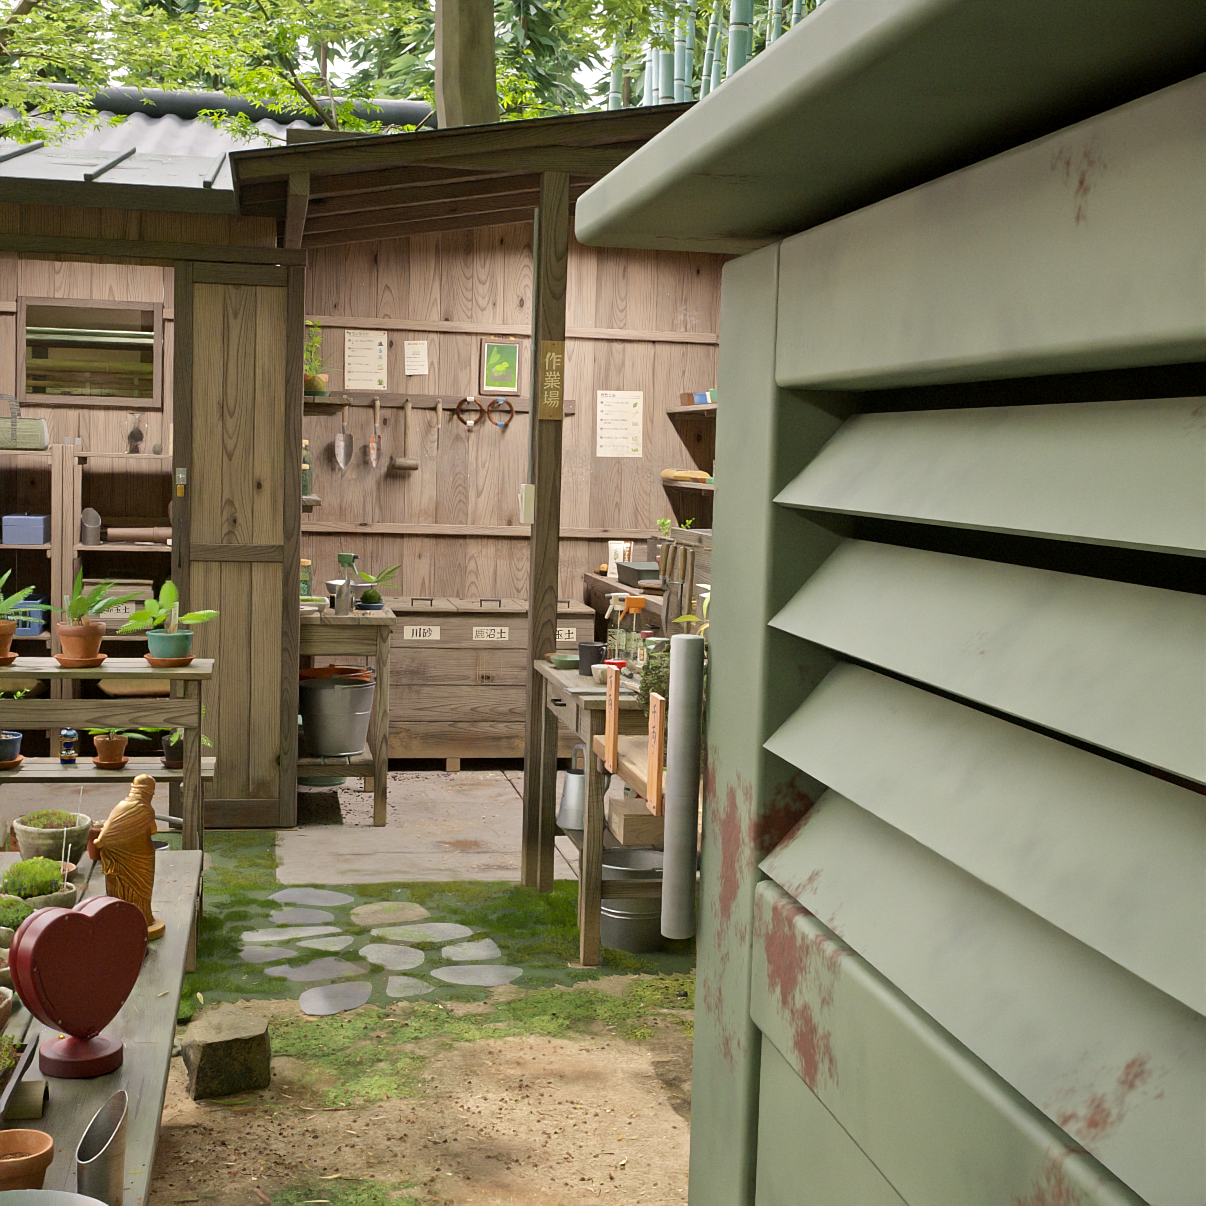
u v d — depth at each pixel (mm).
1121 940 208
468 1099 3625
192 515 5934
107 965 2370
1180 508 199
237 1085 3617
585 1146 3397
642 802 5131
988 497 252
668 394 7868
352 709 6200
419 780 7068
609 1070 3824
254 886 5277
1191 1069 208
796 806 355
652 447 7875
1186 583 405
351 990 4316
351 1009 4180
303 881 5387
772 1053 349
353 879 5431
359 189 5600
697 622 5012
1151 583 403
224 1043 3591
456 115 8114
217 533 5956
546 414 5266
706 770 392
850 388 333
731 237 377
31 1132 1949
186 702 4338
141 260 5851
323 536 7629
